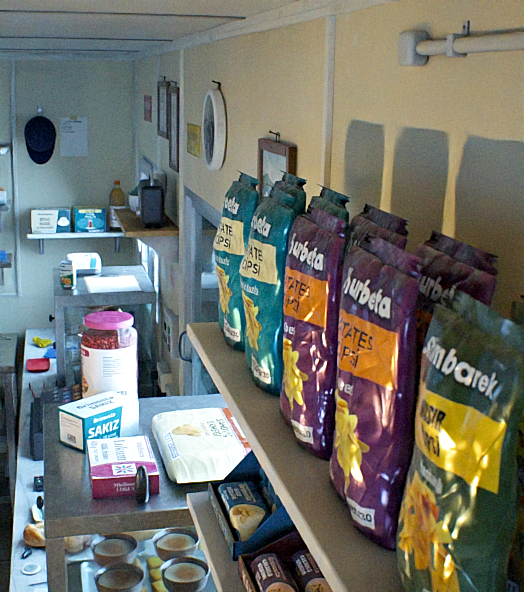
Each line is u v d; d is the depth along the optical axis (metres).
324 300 0.892
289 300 0.954
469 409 0.572
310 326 0.920
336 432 0.829
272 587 1.140
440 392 0.592
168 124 3.380
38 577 2.503
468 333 0.594
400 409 0.717
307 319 0.924
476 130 0.980
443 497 0.589
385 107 1.243
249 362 1.184
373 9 1.272
